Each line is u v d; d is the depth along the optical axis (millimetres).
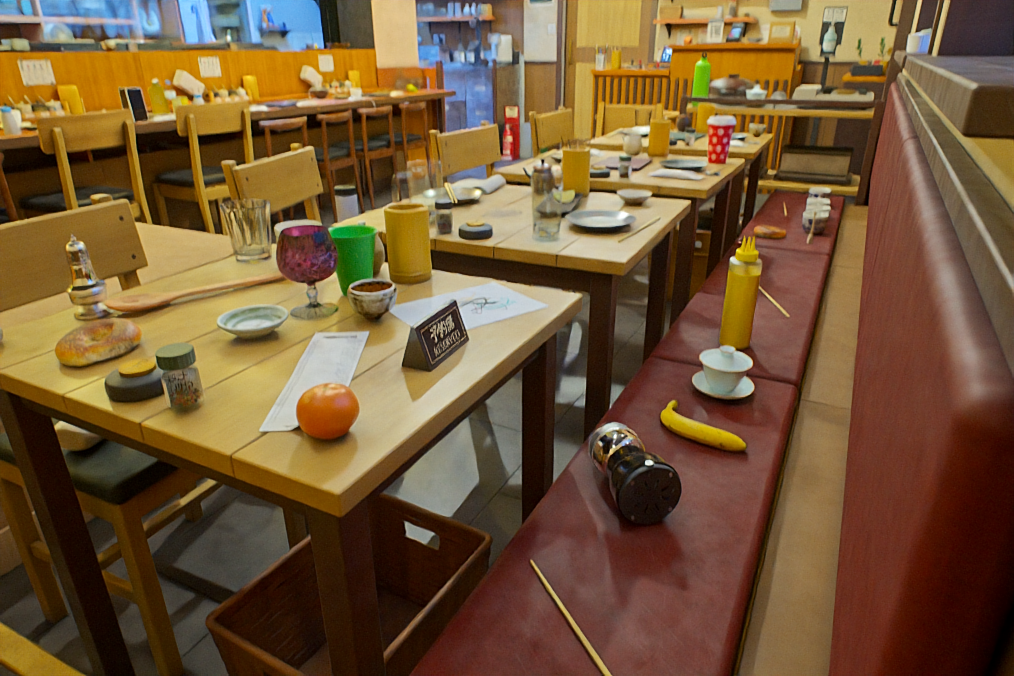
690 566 881
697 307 1756
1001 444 290
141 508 1101
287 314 949
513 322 981
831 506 1052
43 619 1369
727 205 2404
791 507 1051
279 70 4660
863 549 534
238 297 1088
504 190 1891
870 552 489
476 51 7315
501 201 1755
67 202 2923
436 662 746
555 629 787
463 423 2073
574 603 824
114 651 1145
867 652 411
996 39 1270
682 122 3111
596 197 1794
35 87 3323
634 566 882
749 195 3116
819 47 5863
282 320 930
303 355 875
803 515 1033
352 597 713
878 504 499
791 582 904
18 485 1246
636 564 885
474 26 7244
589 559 894
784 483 1108
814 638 818
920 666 347
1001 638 345
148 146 3902
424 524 1307
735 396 1286
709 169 2191
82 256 978
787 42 4412
